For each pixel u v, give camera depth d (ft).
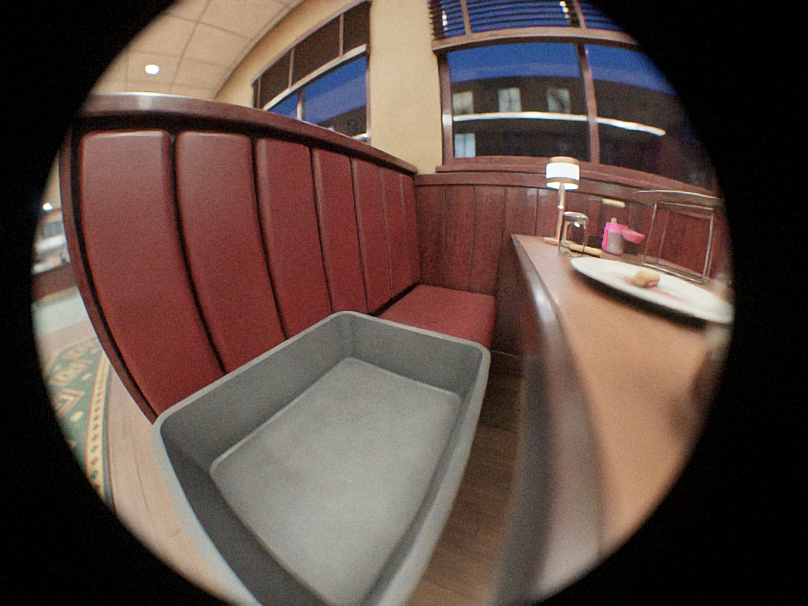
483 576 0.749
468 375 1.234
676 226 1.252
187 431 0.666
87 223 0.403
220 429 0.821
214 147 0.875
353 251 2.076
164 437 0.519
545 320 0.390
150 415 0.694
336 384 1.456
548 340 0.322
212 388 0.820
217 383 0.859
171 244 0.785
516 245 1.517
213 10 2.002
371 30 2.493
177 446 0.573
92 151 0.336
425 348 1.377
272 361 1.145
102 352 2.948
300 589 0.279
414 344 1.415
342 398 1.329
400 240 2.904
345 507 0.661
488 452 2.025
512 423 2.361
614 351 0.255
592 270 0.624
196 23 2.151
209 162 0.875
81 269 0.408
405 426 1.111
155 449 0.434
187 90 4.942
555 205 2.242
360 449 0.967
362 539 0.524
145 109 0.467
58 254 7.716
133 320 0.629
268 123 1.086
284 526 0.537
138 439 1.546
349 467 0.862
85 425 1.179
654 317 0.327
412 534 0.430
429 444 0.983
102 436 1.234
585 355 0.265
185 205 0.822
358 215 2.134
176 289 0.825
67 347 2.529
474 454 2.035
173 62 3.132
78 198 0.368
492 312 2.545
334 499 0.694
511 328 3.070
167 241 0.762
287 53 3.400
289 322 1.510
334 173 1.740
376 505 0.675
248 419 0.977
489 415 2.568
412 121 2.899
